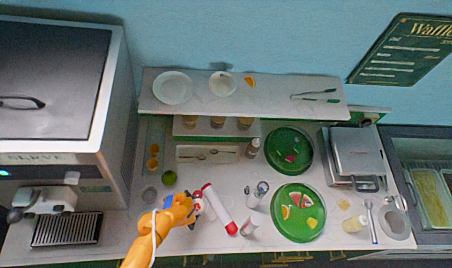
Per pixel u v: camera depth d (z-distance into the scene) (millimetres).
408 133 1946
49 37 1014
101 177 1027
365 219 1405
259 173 1630
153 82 1298
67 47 1005
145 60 1332
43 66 955
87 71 970
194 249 1398
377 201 1657
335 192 1644
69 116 885
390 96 1692
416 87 1629
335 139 1593
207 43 1261
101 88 960
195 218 1323
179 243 1400
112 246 1355
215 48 1289
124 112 1195
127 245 1366
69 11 1094
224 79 1351
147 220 1040
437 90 1665
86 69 974
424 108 1826
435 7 1171
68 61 978
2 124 845
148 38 1221
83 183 1071
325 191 1638
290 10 1138
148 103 1272
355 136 1622
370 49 1350
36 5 1069
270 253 1710
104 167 962
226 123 1660
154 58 1324
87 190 1136
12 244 1309
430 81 1589
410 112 1859
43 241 1300
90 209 1361
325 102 1420
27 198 998
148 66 1367
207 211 1489
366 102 1734
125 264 917
